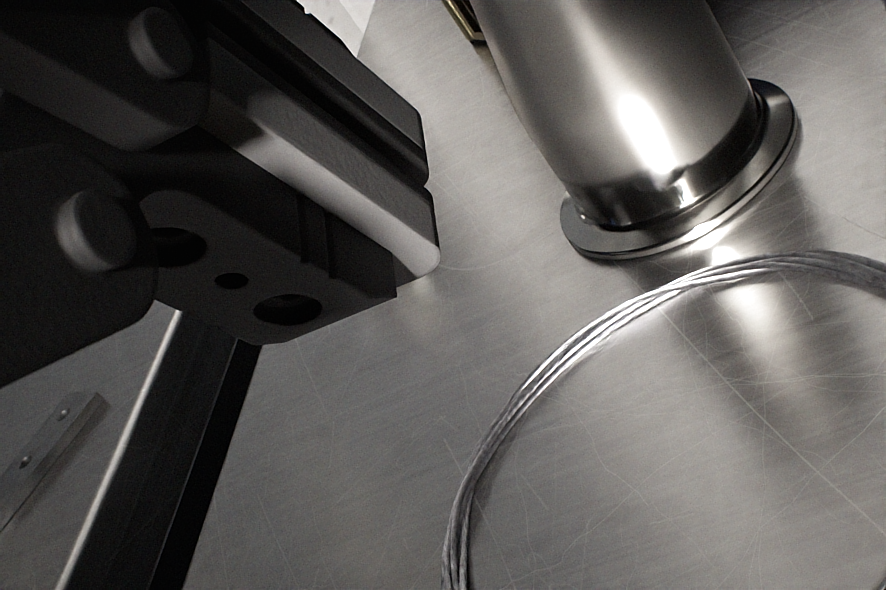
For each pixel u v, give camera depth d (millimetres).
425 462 271
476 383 282
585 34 253
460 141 384
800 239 251
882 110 267
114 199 73
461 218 346
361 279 111
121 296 73
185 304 107
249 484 308
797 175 268
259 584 274
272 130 97
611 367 257
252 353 503
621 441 238
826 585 187
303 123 102
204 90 89
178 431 394
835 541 192
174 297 106
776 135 277
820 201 257
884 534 188
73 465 376
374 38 509
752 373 231
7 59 74
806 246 249
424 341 309
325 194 107
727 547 204
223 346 434
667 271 270
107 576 343
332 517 276
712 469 219
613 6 252
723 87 268
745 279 252
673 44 258
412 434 282
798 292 240
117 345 427
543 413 259
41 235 69
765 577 195
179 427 395
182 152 92
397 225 113
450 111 407
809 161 269
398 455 279
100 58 79
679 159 268
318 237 106
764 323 239
